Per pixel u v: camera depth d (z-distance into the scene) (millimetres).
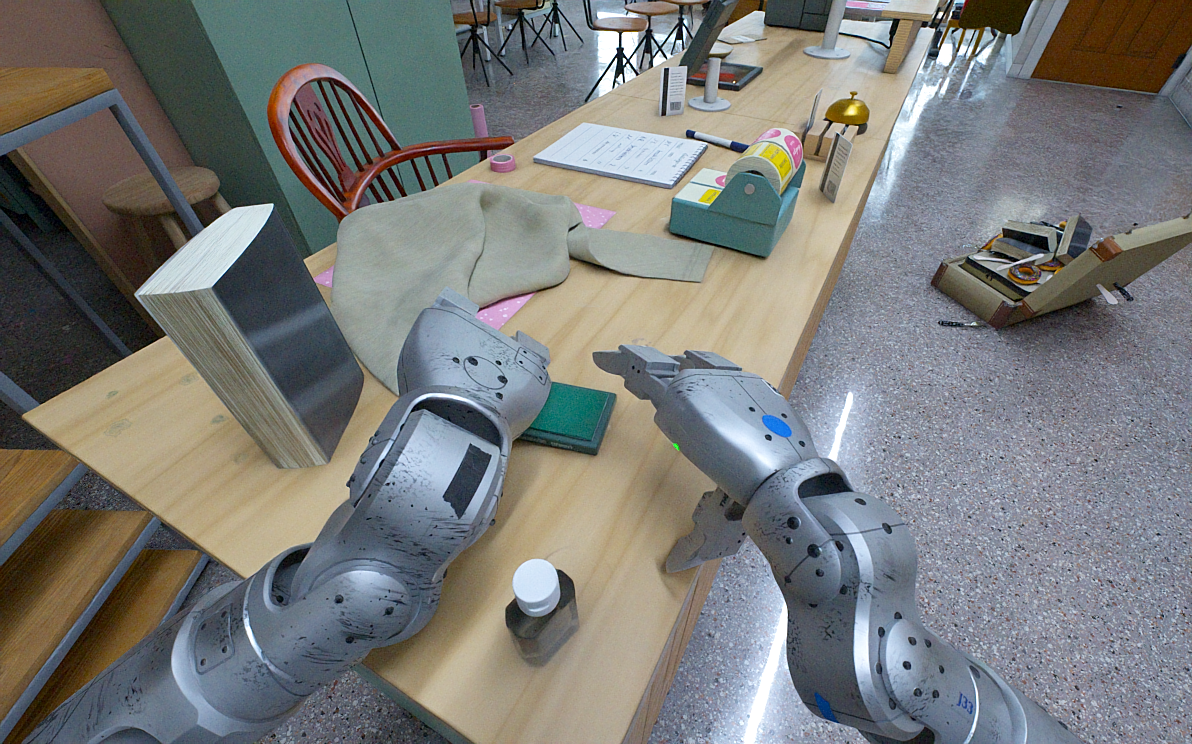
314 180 1082
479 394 250
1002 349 1934
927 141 3429
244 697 201
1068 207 2762
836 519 226
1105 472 1539
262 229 353
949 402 1739
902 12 1183
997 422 1677
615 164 843
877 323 2041
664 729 1071
